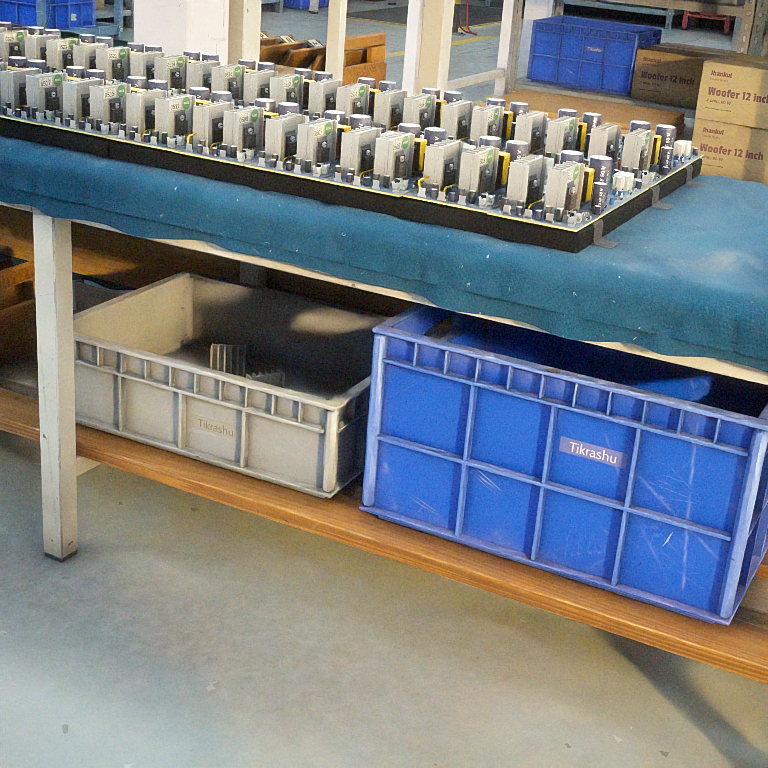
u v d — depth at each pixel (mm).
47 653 1322
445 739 1239
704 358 1042
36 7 4300
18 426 1511
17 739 1192
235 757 1191
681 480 1170
